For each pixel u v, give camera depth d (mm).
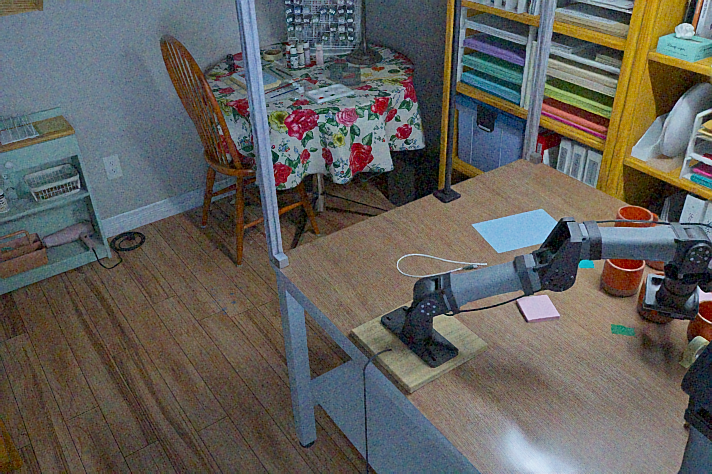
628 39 1793
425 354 1343
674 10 1758
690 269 1195
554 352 1375
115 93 2863
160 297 2742
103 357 2449
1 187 2737
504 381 1311
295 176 2595
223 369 2379
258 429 2144
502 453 1166
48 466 2046
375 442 1801
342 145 2559
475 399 1273
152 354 2455
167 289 2787
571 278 1225
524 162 2099
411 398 1280
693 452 833
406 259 1671
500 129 2396
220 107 2632
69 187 2804
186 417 2195
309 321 2587
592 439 1186
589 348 1382
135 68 2866
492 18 2342
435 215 1845
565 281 1231
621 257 1209
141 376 2361
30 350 2493
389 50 3077
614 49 1977
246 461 2040
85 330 2580
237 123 2631
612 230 1214
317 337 2508
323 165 2667
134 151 3037
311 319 2597
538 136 2237
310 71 2873
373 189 3460
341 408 1906
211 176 3016
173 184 3237
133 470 2024
